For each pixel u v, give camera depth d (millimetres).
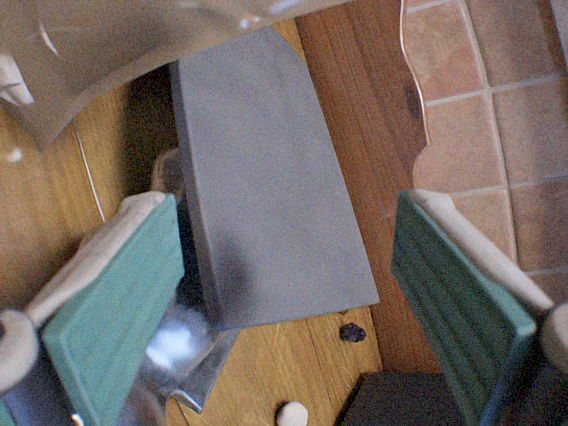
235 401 225
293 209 205
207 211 136
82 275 59
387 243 399
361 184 393
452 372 65
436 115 378
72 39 93
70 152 157
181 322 138
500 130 352
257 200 172
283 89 266
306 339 307
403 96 347
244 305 135
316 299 191
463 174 383
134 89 193
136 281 73
